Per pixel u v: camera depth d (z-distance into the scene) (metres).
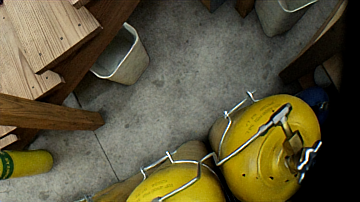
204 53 1.464
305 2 0.934
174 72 1.536
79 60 1.102
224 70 1.355
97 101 1.751
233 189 0.341
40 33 1.019
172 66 1.557
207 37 1.484
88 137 1.688
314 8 1.063
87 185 1.555
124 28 1.445
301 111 0.290
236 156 0.351
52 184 1.682
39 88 1.147
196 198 0.348
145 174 0.571
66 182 1.637
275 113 0.256
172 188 0.387
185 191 0.368
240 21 1.382
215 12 1.500
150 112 1.532
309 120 0.270
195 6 1.592
